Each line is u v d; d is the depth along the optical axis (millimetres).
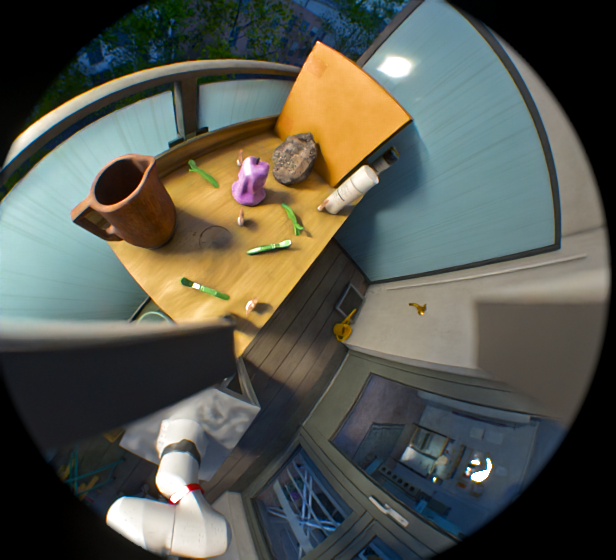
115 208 122
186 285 274
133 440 223
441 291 952
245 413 436
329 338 1432
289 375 1197
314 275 1471
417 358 784
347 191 414
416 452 1513
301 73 256
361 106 274
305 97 318
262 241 393
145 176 140
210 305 314
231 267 349
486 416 963
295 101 341
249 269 367
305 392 1227
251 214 391
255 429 965
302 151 373
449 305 827
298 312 1336
